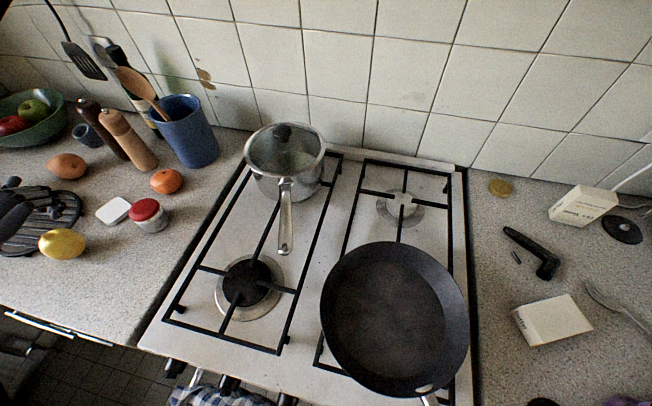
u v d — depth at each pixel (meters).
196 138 0.658
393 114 0.648
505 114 0.579
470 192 0.674
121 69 0.473
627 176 0.625
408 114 0.638
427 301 0.475
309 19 0.524
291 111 0.716
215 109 0.777
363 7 0.486
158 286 0.533
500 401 0.421
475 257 0.568
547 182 0.691
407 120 0.651
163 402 1.139
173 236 0.601
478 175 0.707
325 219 0.635
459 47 0.499
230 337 0.446
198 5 0.555
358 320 0.457
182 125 0.615
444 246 0.591
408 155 0.738
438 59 0.525
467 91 0.560
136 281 0.539
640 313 0.498
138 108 0.708
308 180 0.574
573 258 0.565
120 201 0.644
